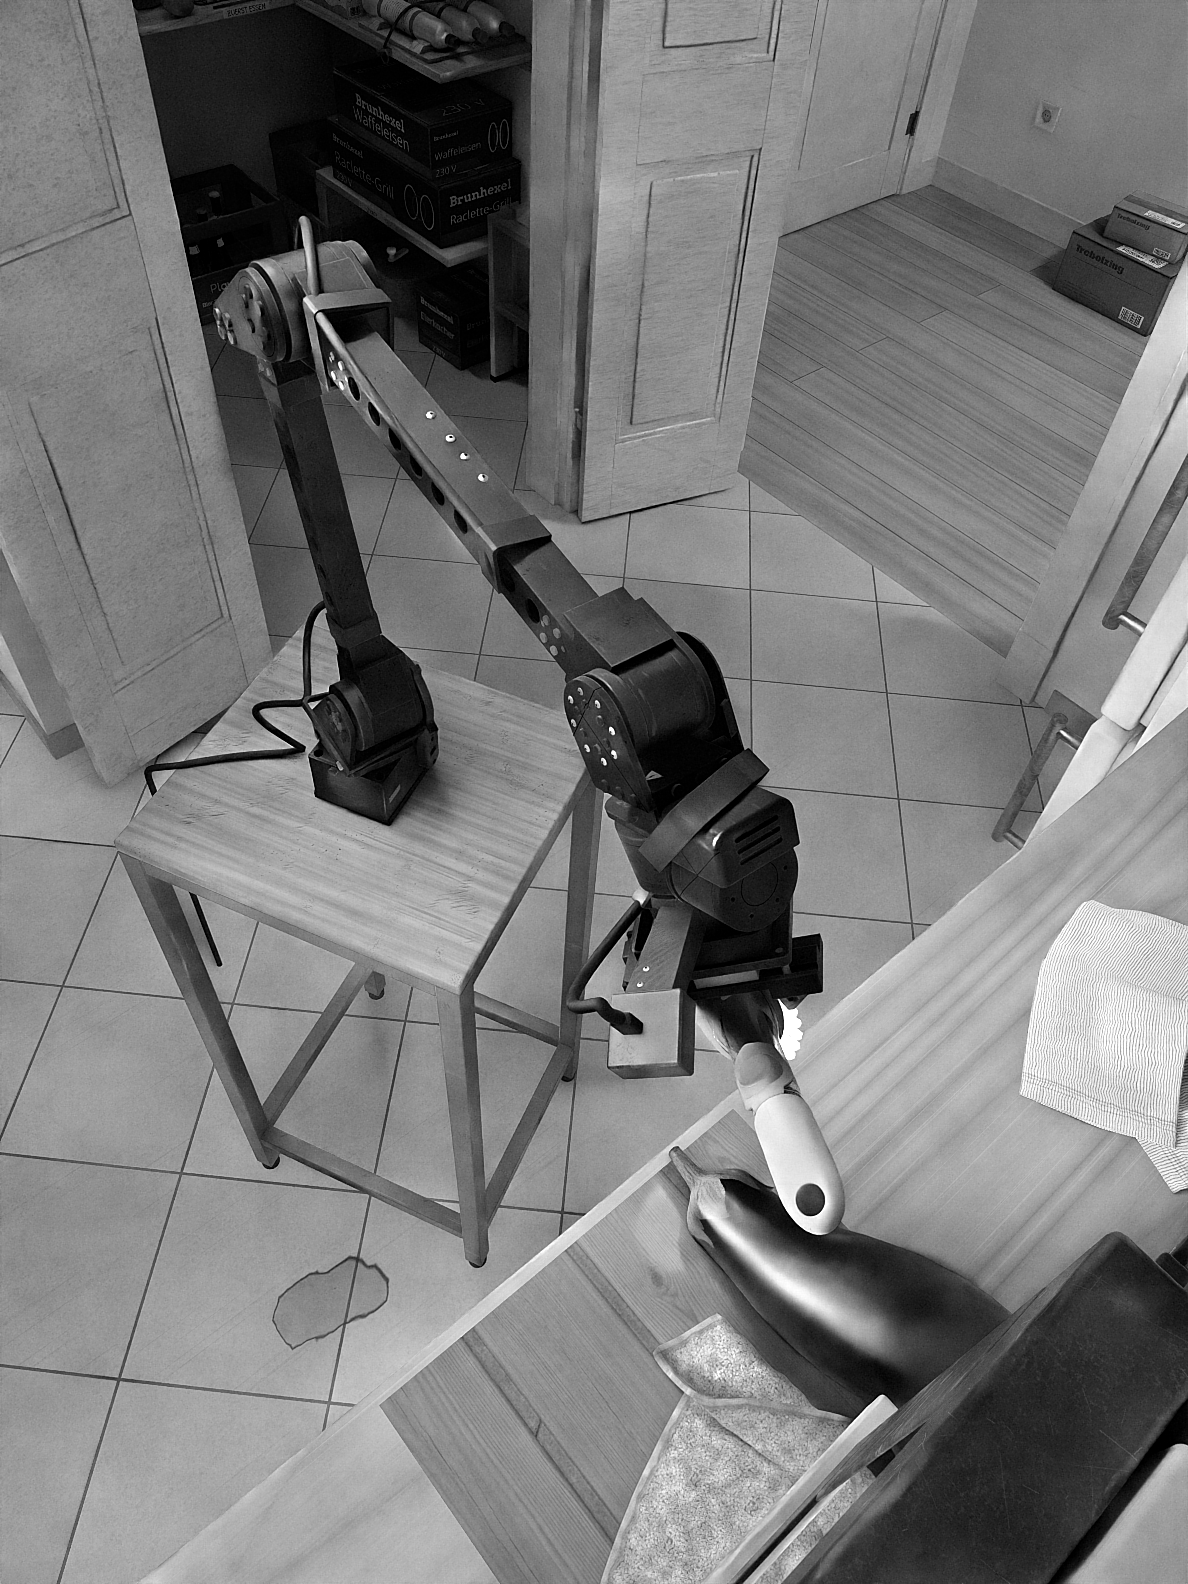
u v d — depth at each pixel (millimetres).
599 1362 852
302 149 3584
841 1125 980
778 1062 667
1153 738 1286
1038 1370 227
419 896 1149
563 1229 1798
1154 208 3544
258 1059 1950
